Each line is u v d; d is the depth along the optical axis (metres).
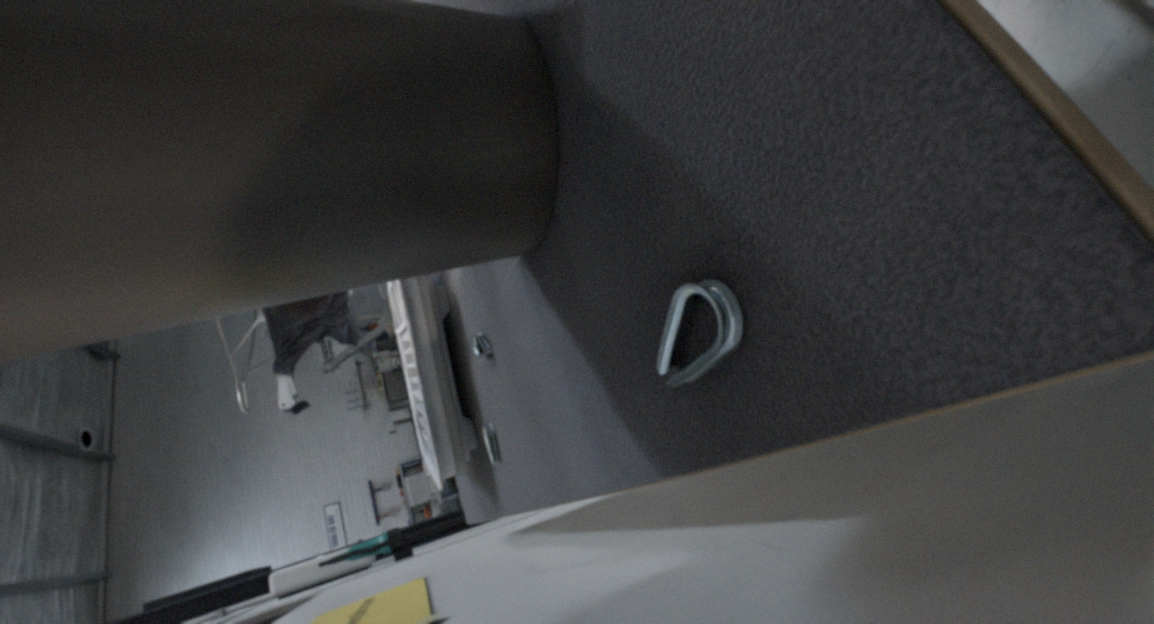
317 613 0.694
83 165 0.152
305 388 8.150
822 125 0.121
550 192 0.279
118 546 6.343
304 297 0.260
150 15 0.164
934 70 0.095
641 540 0.387
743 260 0.157
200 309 0.218
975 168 0.092
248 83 0.177
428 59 0.222
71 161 0.150
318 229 0.211
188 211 0.175
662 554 0.306
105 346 6.992
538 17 0.265
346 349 6.041
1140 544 0.109
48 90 0.144
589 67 0.224
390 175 0.217
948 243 0.099
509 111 0.245
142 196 0.164
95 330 0.196
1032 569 0.118
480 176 0.246
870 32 0.106
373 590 0.774
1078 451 0.190
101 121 0.152
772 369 0.154
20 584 4.676
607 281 0.247
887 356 0.117
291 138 0.188
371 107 0.205
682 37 0.163
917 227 0.105
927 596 0.126
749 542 0.256
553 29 0.250
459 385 0.774
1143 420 0.195
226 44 0.175
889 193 0.109
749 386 0.165
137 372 7.357
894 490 0.246
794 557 0.203
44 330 0.180
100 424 6.735
